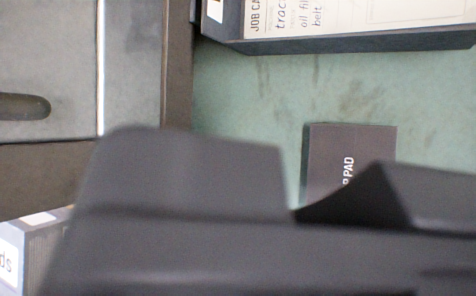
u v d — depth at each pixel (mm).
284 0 281
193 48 349
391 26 244
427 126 266
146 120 299
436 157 265
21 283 421
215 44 353
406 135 273
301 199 323
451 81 255
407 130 273
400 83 272
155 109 308
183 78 339
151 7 288
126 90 272
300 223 58
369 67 282
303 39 250
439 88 259
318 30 270
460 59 251
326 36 240
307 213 55
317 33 271
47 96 210
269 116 331
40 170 209
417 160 271
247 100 341
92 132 245
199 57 365
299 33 278
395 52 272
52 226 443
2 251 437
